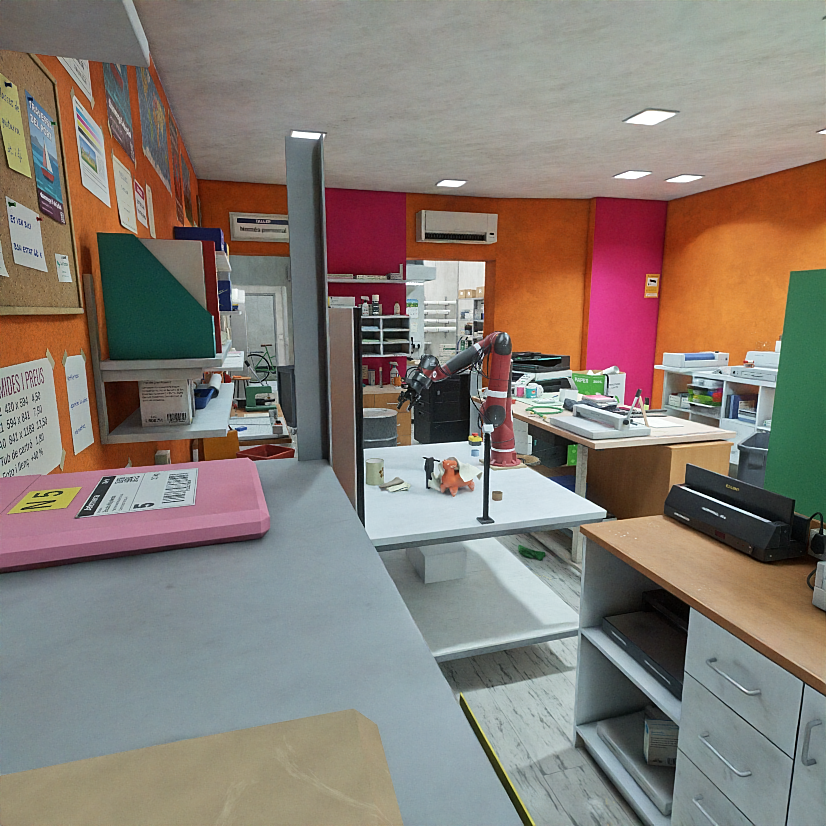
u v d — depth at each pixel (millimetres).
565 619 2648
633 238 6170
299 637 273
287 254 5535
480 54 2652
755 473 3352
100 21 420
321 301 570
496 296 6196
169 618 291
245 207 5305
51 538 346
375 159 4470
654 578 1647
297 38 2498
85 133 1424
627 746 1988
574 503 2594
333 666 251
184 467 491
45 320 1063
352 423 2118
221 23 2373
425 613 2699
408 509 2516
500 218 6044
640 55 2675
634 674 1814
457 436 6801
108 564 353
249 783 59
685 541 1870
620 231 6108
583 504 2581
